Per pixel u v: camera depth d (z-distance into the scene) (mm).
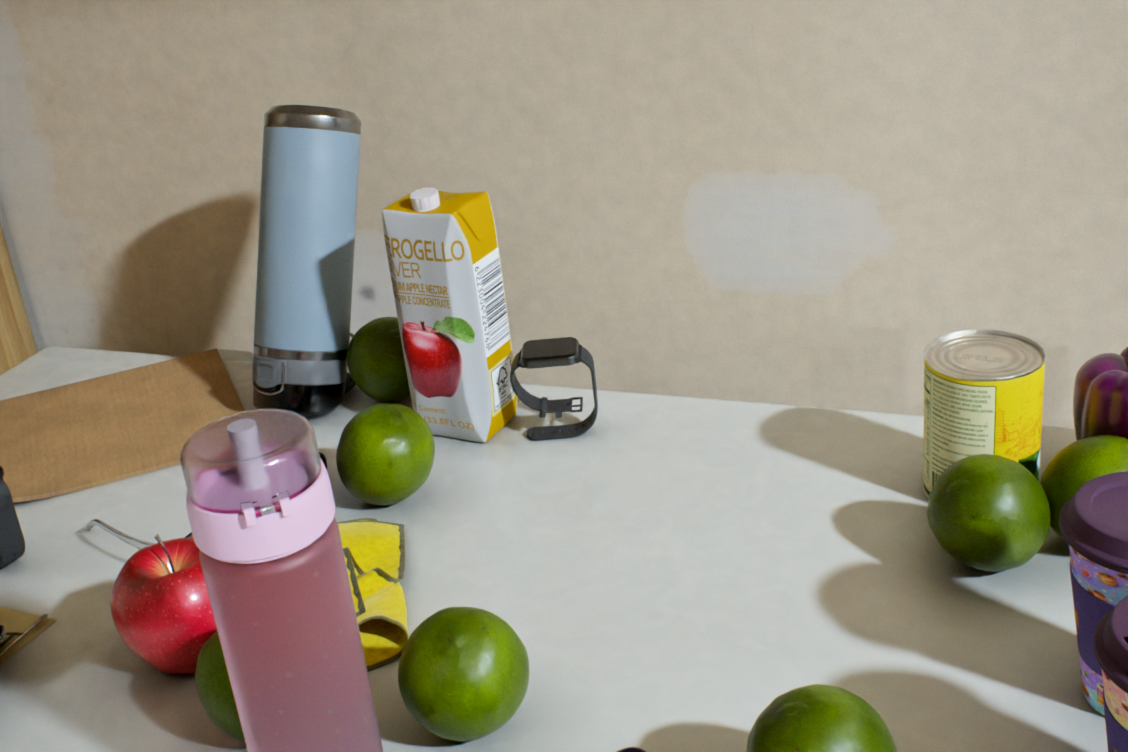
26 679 838
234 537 589
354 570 864
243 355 1298
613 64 1115
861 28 1027
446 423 1060
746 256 1143
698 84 1095
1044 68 989
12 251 1471
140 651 798
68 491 1056
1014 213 1042
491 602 859
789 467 973
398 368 1101
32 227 1444
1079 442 826
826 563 858
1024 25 982
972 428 863
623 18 1095
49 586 935
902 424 1013
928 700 730
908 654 767
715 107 1098
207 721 781
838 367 1154
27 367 1305
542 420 1083
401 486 954
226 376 1222
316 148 1088
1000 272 1066
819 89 1059
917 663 759
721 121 1101
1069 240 1035
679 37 1084
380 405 970
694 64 1089
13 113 1387
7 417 1192
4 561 947
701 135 1112
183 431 1127
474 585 879
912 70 1026
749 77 1076
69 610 904
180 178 1339
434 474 1021
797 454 989
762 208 1119
